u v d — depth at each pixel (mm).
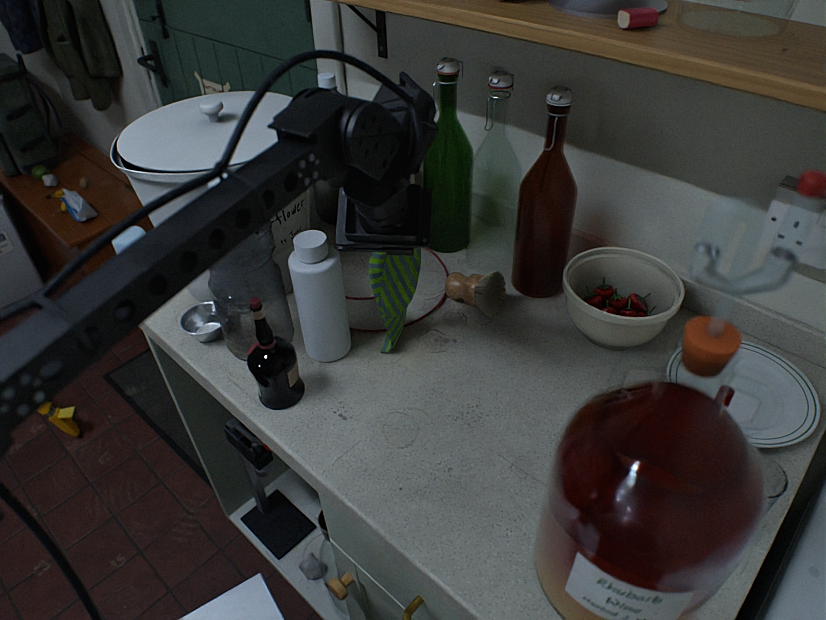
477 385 790
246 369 825
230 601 769
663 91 775
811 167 693
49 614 1431
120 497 1694
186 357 847
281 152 461
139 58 1691
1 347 327
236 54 1429
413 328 881
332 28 1125
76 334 339
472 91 996
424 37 1007
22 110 2153
